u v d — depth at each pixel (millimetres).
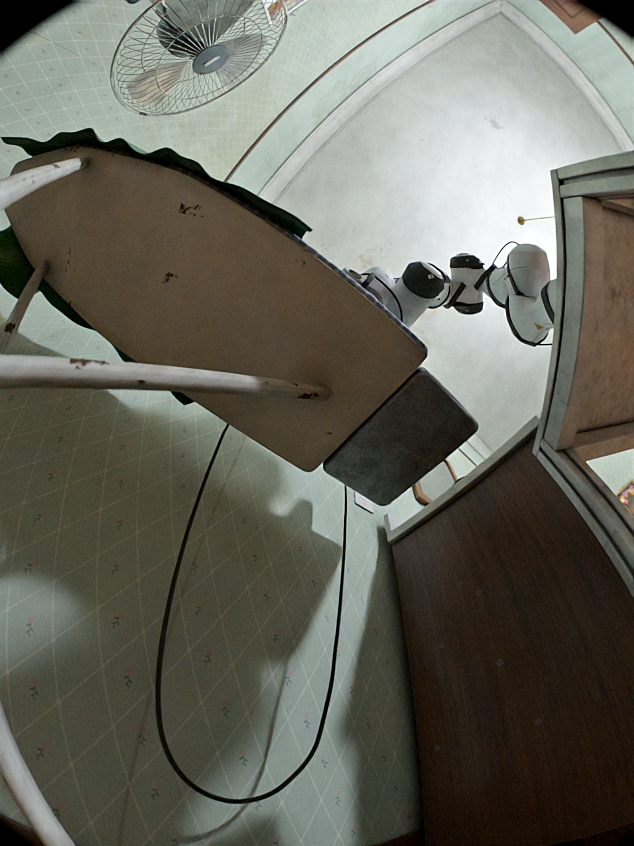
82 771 102
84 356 492
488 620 416
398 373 491
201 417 643
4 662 128
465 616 459
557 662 271
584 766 124
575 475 308
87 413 425
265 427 556
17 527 235
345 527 565
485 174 2013
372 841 162
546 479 478
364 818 198
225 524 495
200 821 124
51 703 138
